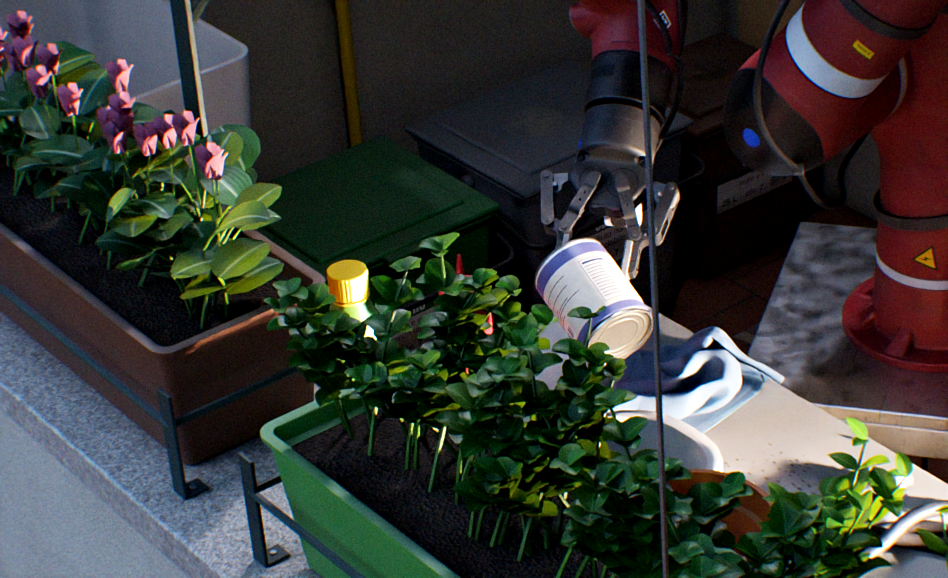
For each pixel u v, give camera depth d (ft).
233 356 7.601
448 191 13.233
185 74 8.049
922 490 8.187
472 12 14.359
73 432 7.930
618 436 6.289
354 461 6.994
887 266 9.124
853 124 8.489
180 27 7.957
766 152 8.460
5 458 8.746
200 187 7.919
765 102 8.338
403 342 13.182
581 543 6.290
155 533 7.559
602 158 8.365
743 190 14.531
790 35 8.204
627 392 6.593
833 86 8.155
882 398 8.960
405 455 7.001
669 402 8.577
